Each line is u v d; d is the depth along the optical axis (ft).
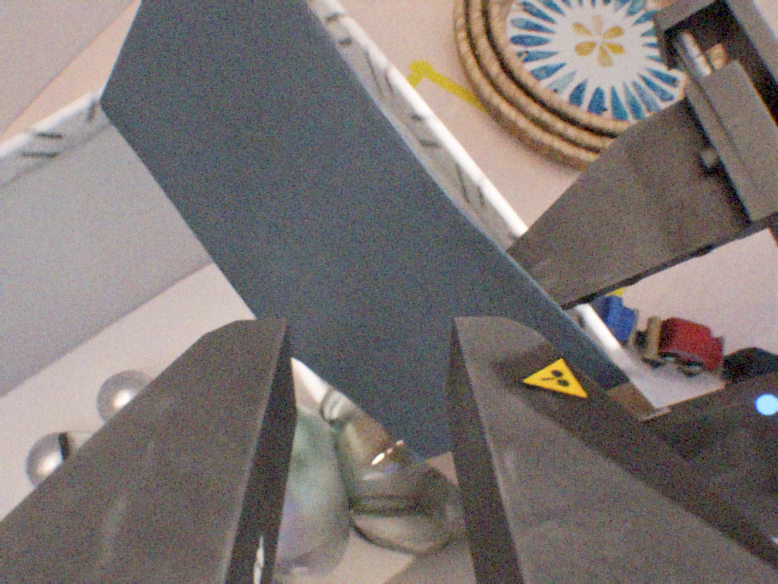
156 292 1.268
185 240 1.138
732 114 0.347
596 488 0.211
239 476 0.214
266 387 0.266
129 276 1.120
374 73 0.731
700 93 0.359
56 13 1.309
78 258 0.942
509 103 1.390
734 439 0.361
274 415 0.276
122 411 0.249
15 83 1.323
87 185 0.795
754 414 0.355
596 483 0.213
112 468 0.216
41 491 0.204
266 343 0.301
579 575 0.176
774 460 0.347
